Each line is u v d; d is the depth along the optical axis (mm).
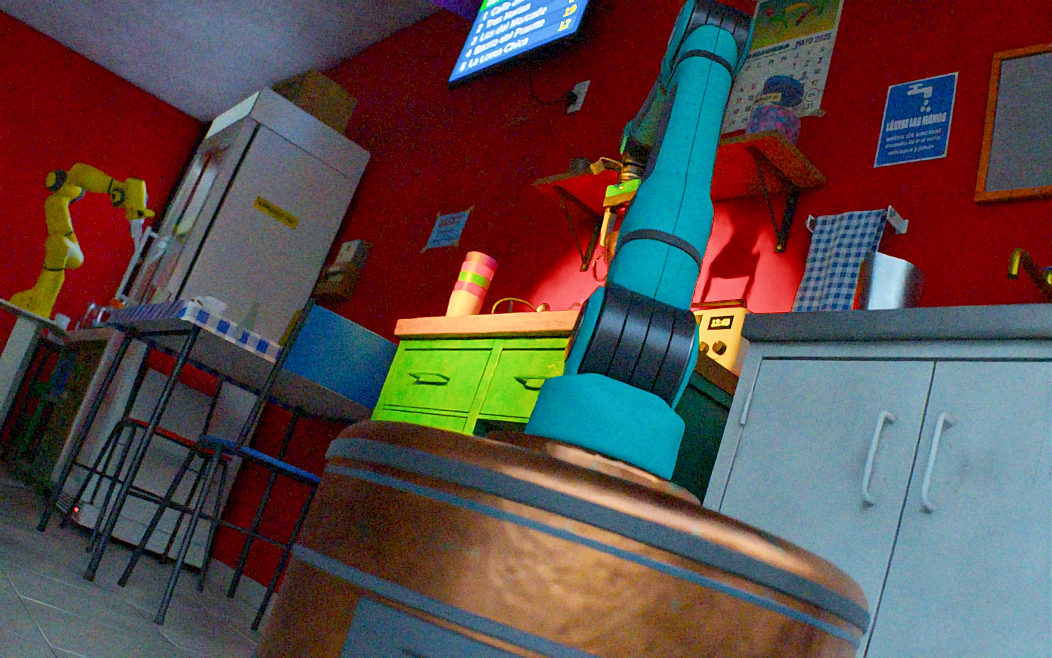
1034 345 1046
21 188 5707
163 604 1944
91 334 4175
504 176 3035
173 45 5397
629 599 686
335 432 3147
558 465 729
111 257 6054
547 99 3048
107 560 2682
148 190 6211
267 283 3586
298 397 3016
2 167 5633
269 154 3588
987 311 1087
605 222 1955
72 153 5907
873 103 1953
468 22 3866
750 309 1979
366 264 3544
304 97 3790
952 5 1886
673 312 1063
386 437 810
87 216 5963
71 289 5892
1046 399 1006
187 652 1744
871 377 1210
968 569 992
